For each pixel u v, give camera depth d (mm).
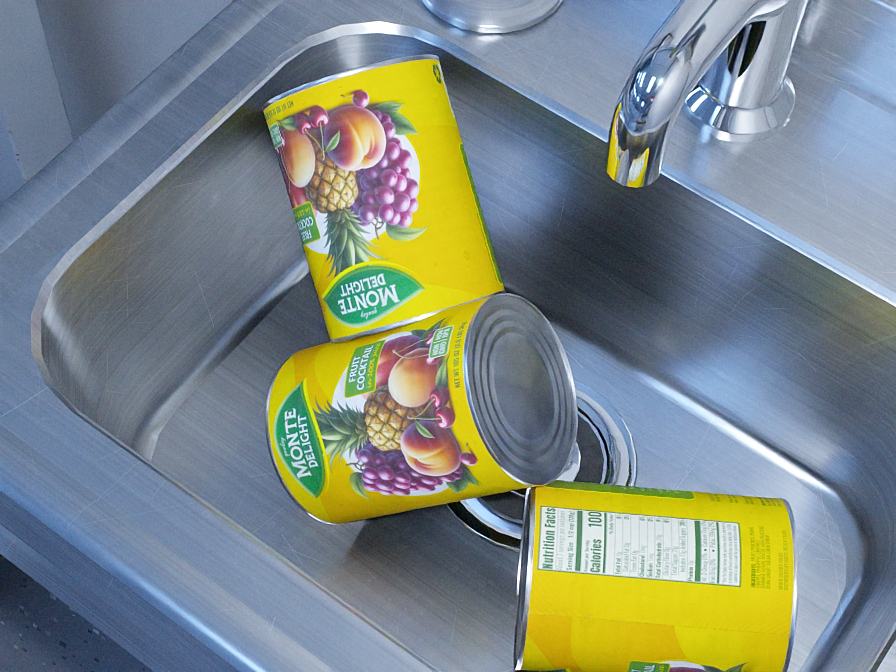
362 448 596
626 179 551
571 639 580
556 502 592
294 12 656
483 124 667
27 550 586
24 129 1048
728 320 652
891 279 591
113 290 618
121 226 602
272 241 704
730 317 650
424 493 600
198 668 537
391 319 606
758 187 613
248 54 642
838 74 644
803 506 675
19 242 587
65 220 594
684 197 621
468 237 617
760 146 625
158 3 984
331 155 605
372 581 649
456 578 651
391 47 662
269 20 653
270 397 626
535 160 661
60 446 541
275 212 694
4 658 1402
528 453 589
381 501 612
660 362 698
